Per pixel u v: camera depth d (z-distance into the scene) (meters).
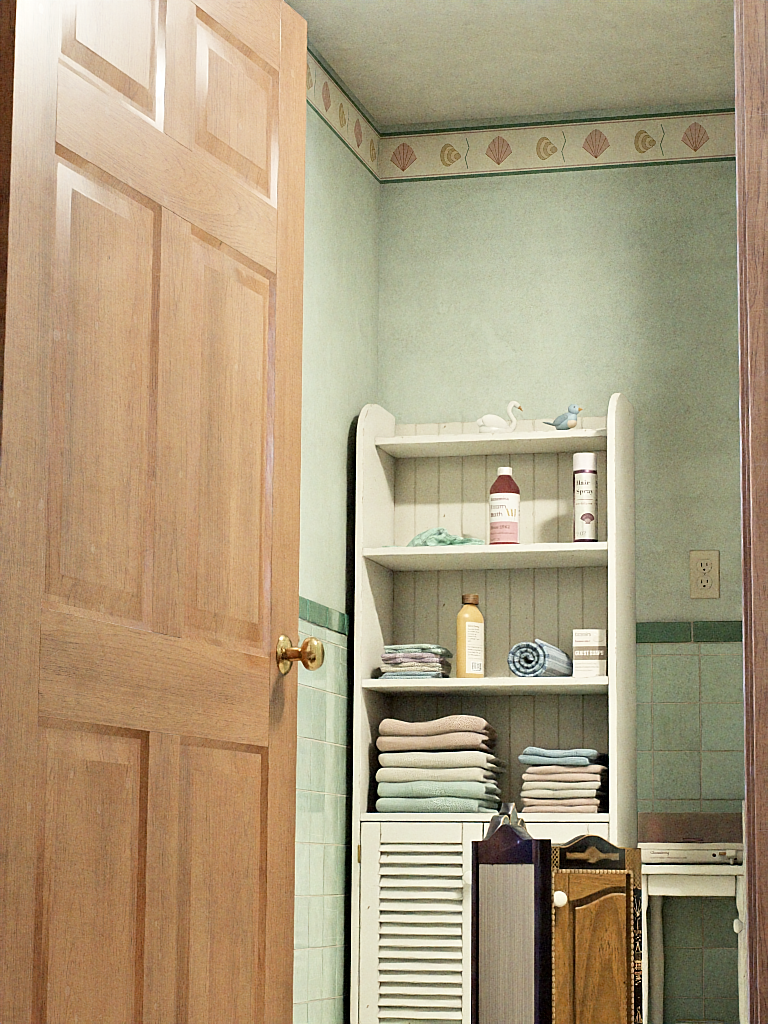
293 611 3.834
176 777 3.401
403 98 5.682
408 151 5.860
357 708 5.365
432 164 5.839
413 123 5.868
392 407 5.772
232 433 3.642
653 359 5.625
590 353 5.666
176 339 3.468
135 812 3.289
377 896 5.288
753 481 2.593
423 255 5.810
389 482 5.677
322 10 5.107
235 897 3.575
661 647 5.510
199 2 3.598
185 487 3.491
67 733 3.116
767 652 2.559
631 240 5.682
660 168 5.691
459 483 5.681
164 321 3.432
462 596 5.403
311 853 5.089
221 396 3.610
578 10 5.093
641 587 5.551
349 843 5.386
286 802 3.772
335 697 5.309
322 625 5.213
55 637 3.081
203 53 3.612
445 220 5.809
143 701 3.312
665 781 5.461
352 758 5.432
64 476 3.126
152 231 3.425
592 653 5.303
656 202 5.681
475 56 5.385
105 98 3.287
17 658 2.985
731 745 5.435
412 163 5.852
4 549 2.967
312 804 5.107
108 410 3.254
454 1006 5.207
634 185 5.701
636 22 5.161
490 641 5.604
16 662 2.982
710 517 5.534
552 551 5.314
